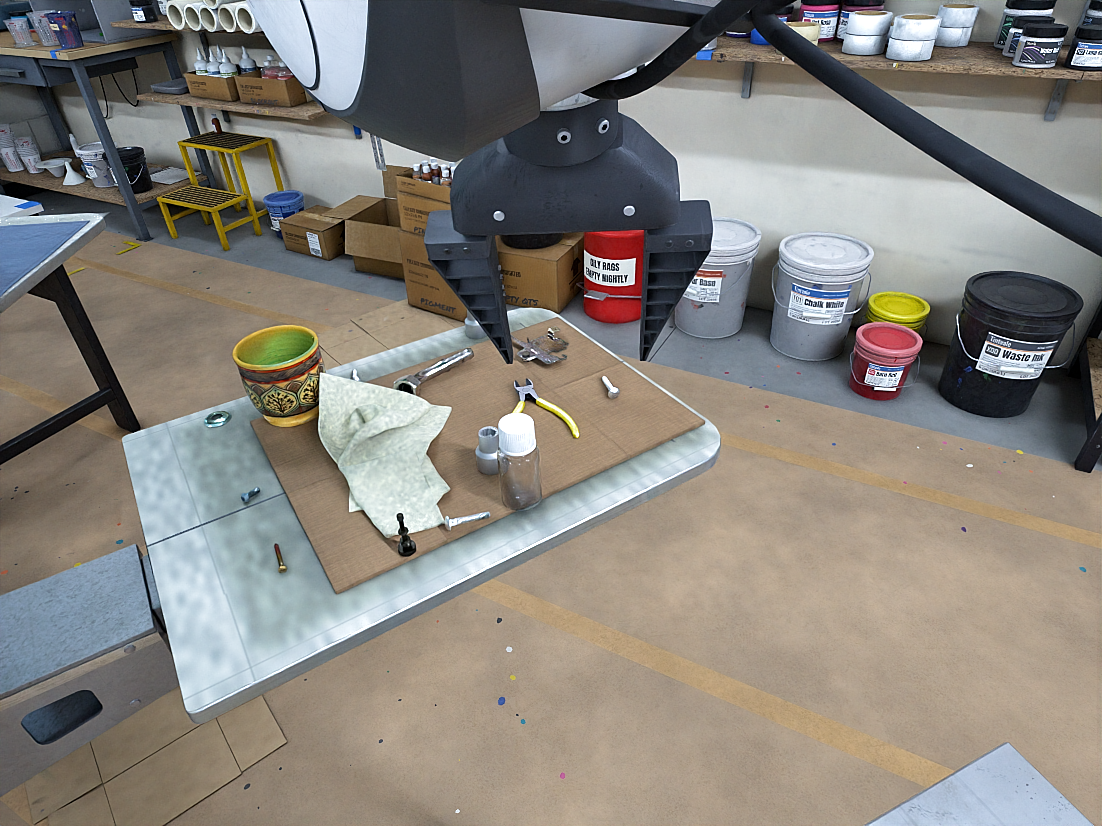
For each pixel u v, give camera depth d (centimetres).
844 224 252.6
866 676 151.2
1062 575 171.2
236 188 399.8
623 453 73.0
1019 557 176.2
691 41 15.7
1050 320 198.6
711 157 262.4
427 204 261.8
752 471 205.8
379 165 290.5
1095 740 138.3
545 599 170.9
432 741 142.9
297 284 319.7
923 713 144.0
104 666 62.1
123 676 63.7
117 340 283.3
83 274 337.2
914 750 138.0
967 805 46.9
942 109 220.1
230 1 276.5
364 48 13.8
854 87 15.0
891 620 162.5
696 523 189.7
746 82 241.3
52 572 183.7
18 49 326.6
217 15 277.3
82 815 132.7
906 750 138.0
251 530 66.4
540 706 148.3
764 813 129.5
